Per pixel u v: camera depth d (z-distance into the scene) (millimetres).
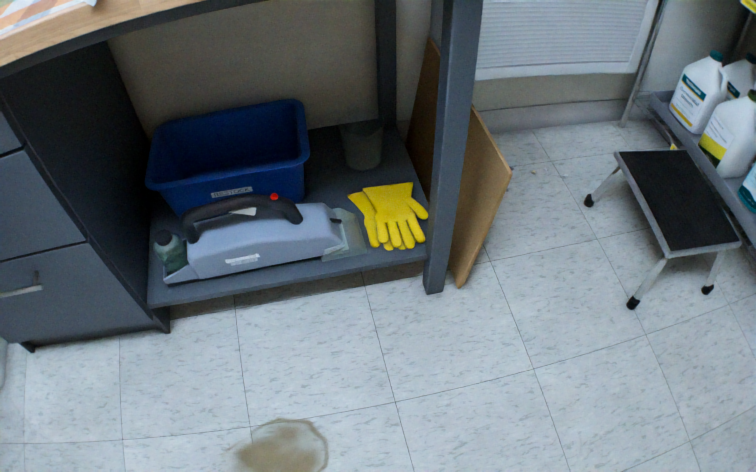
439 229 972
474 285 1198
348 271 1064
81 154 790
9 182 619
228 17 1015
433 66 1153
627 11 1053
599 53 1167
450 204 914
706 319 1110
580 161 1443
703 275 1190
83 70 814
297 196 1140
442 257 1059
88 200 801
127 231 982
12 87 544
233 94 1202
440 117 756
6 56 432
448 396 1036
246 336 1129
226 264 1004
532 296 1175
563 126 1539
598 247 1255
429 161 1276
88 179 812
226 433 989
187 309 1172
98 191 854
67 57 738
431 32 1158
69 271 828
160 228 1134
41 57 489
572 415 994
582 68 1194
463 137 777
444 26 627
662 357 1059
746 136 1046
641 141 1504
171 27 994
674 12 1195
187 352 1103
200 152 1203
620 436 954
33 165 611
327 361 1091
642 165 1122
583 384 1035
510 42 1096
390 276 1219
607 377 1041
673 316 1122
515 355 1087
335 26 1104
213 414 1014
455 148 794
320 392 1048
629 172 1111
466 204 1082
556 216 1318
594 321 1128
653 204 1047
